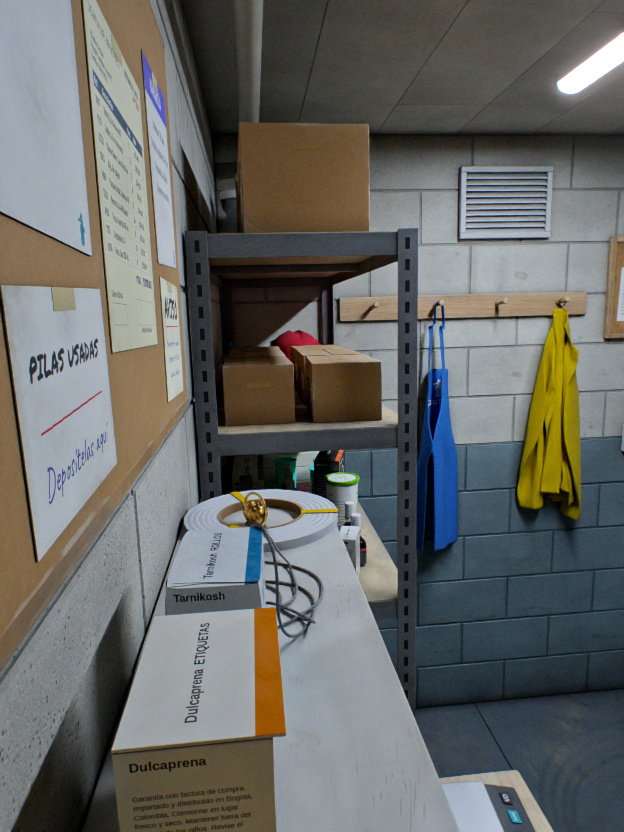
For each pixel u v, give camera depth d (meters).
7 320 0.228
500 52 1.440
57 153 0.298
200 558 0.432
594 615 2.515
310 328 2.166
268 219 1.041
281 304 2.139
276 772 0.364
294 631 0.525
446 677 2.494
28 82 0.262
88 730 0.357
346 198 1.054
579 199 2.186
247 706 0.267
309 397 1.211
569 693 2.578
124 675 0.452
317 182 1.042
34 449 0.250
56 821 0.298
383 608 1.137
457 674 2.497
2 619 0.215
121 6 0.485
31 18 0.270
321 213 1.052
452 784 1.034
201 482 1.051
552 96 1.751
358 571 1.234
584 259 2.229
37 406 0.256
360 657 0.483
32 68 0.268
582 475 2.390
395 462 2.295
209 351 1.011
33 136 0.265
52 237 0.288
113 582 0.431
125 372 0.439
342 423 1.110
